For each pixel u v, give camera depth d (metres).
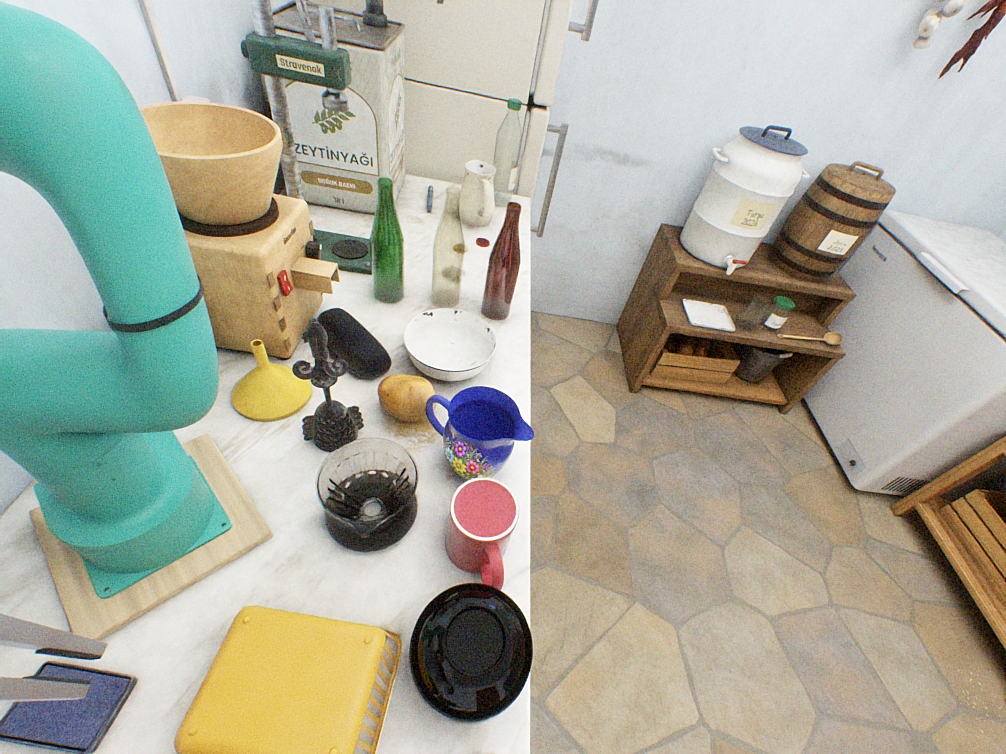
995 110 1.689
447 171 1.299
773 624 1.501
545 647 1.329
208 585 0.503
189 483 0.487
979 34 1.461
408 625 0.512
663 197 1.957
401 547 0.569
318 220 1.034
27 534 0.504
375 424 0.687
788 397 2.170
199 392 0.353
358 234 1.025
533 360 2.157
